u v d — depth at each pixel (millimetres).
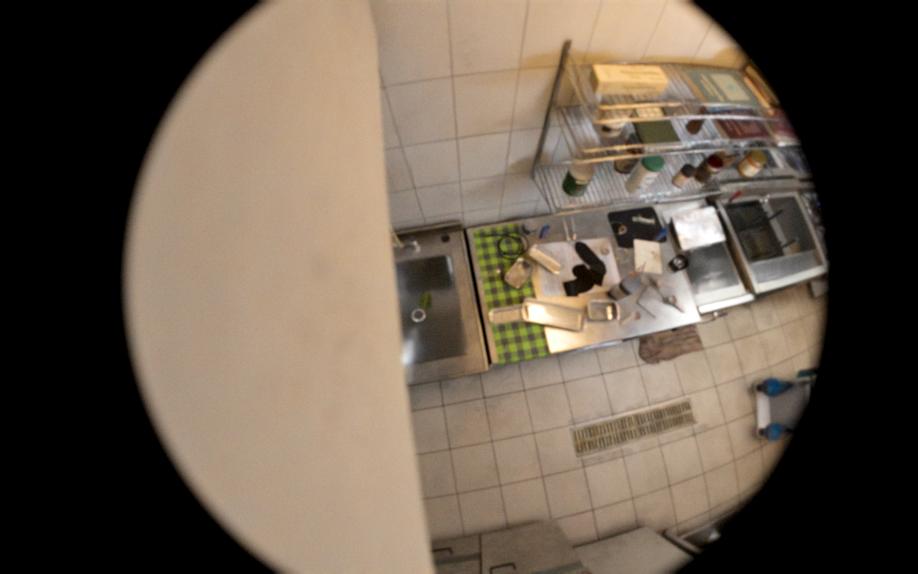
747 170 1244
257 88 160
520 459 2065
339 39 350
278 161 180
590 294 1556
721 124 963
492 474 2035
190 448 85
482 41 762
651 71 784
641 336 1897
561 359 2286
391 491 279
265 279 151
